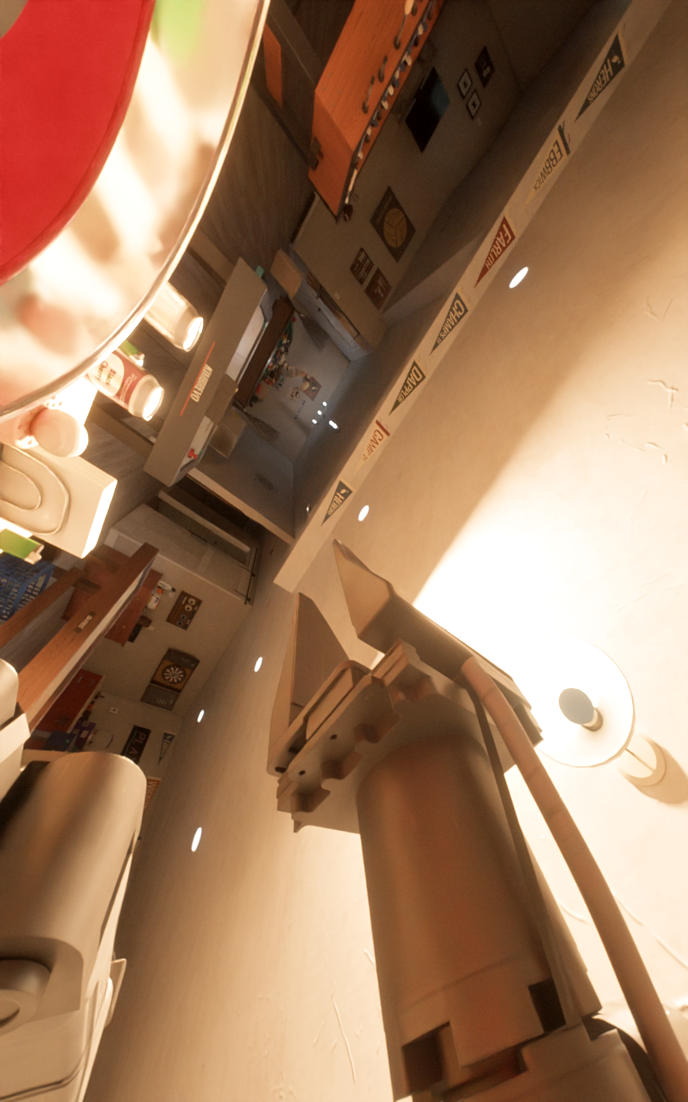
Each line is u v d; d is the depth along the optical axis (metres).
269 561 5.820
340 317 6.438
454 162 5.647
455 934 0.067
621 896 0.690
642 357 1.247
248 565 6.129
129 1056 2.098
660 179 1.627
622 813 0.744
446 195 5.811
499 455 1.705
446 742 0.100
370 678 0.094
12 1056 0.149
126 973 2.762
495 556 1.415
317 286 6.036
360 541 2.747
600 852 0.746
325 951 1.234
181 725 5.699
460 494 1.842
